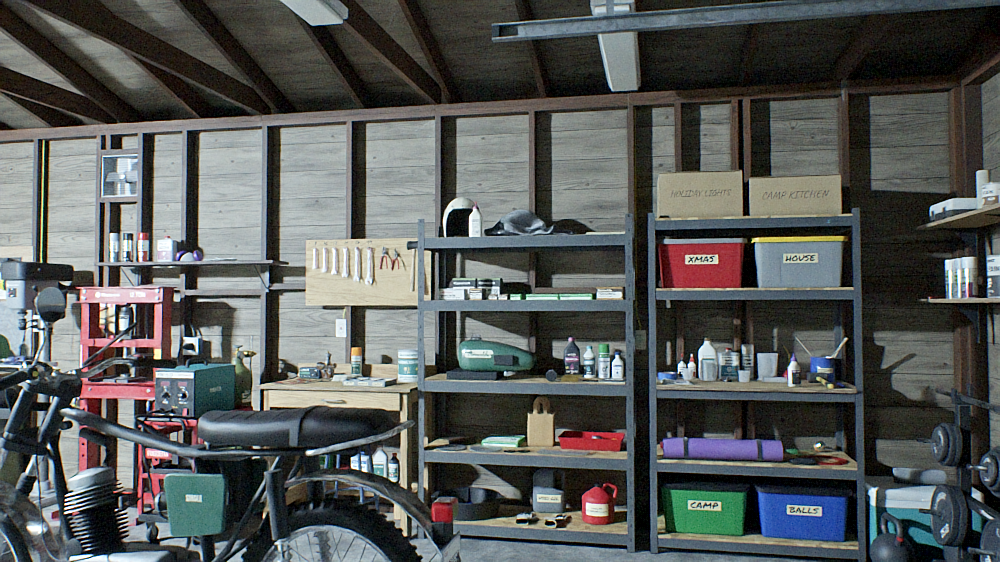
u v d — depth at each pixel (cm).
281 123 502.5
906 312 427.2
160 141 531.3
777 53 439.0
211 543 216.4
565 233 423.4
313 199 505.4
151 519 413.0
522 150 476.8
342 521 205.5
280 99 508.7
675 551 402.5
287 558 199.4
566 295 418.2
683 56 447.1
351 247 487.1
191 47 466.9
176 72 412.3
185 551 224.4
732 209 402.4
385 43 387.9
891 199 430.9
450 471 479.5
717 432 446.4
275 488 199.2
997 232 394.0
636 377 457.3
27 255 539.3
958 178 415.9
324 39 436.5
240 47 460.0
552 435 437.7
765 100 443.5
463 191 483.9
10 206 555.8
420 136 491.2
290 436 200.4
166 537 427.6
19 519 226.3
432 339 484.9
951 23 404.8
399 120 490.9
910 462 424.2
